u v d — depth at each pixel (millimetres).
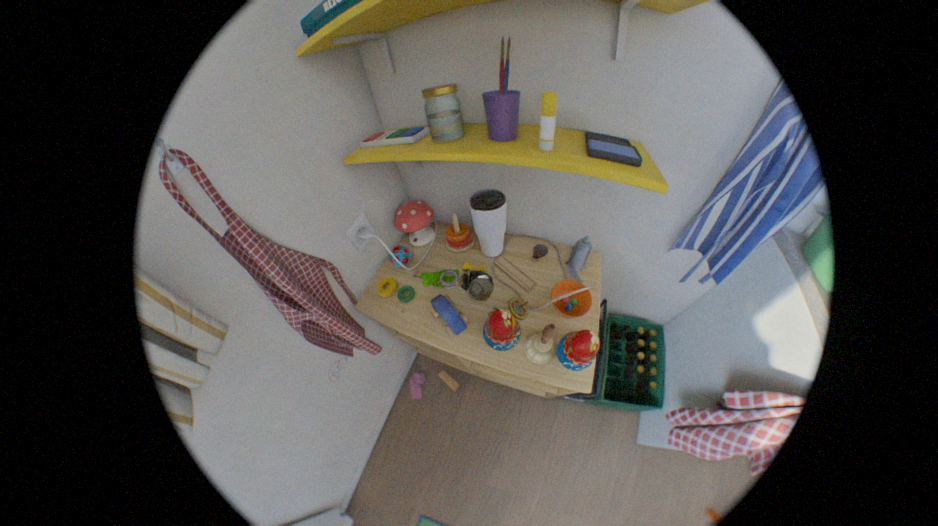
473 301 583
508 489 622
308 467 398
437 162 604
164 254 118
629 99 301
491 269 640
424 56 357
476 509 568
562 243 689
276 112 255
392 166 642
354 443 636
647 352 831
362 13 169
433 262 687
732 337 381
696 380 480
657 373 690
